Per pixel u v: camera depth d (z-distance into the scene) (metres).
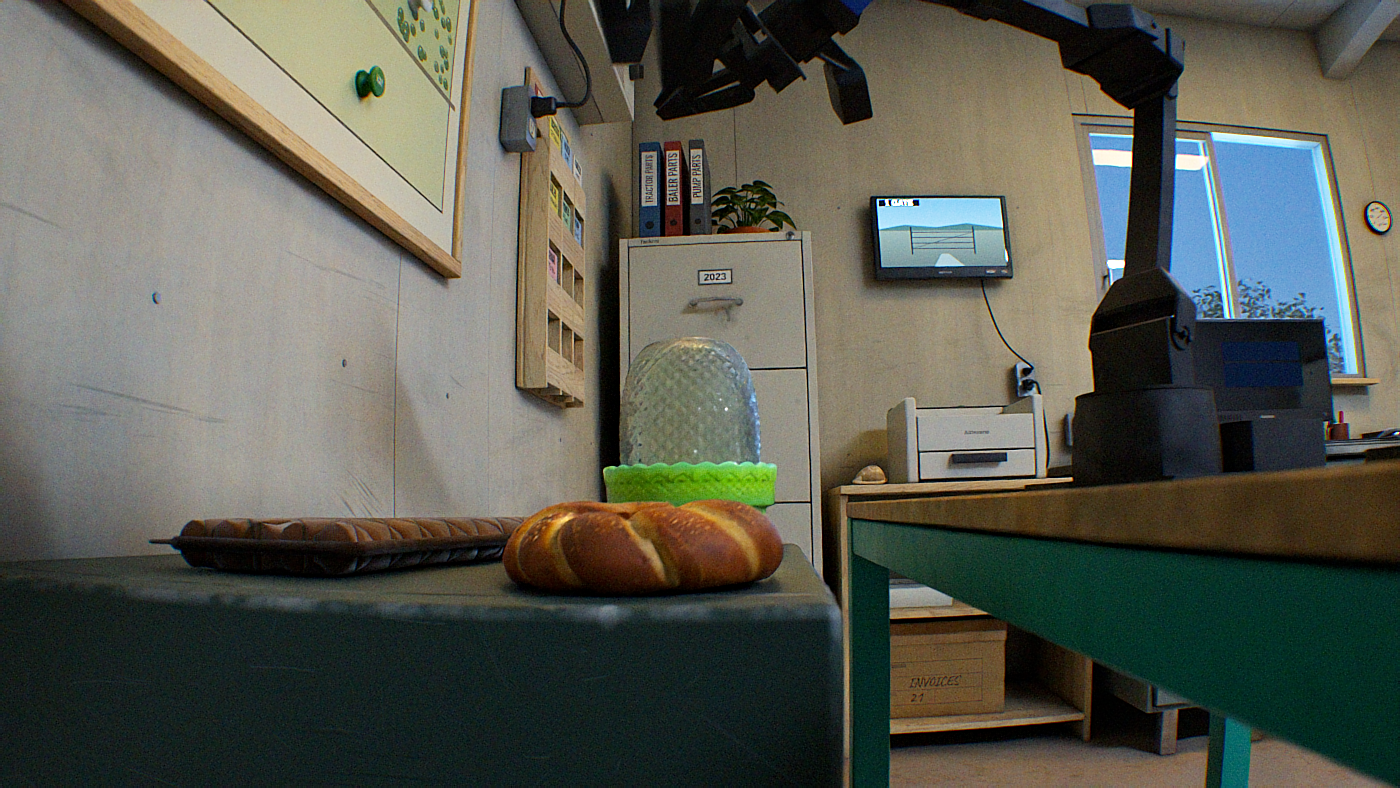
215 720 0.290
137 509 0.509
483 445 1.274
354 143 0.816
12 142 0.383
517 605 0.289
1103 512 0.232
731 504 0.342
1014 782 1.792
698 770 0.275
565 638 0.282
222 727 0.289
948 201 2.643
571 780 0.278
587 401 2.035
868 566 0.886
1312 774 1.504
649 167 2.233
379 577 0.397
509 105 1.363
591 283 2.111
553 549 0.327
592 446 2.078
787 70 0.605
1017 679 2.544
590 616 0.283
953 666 2.187
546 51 1.621
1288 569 0.140
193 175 0.570
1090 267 2.650
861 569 0.887
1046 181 2.689
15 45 0.377
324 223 0.789
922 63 2.762
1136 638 0.210
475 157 1.244
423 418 1.045
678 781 0.275
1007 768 1.902
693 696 0.277
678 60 0.235
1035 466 2.157
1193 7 2.627
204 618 0.294
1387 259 2.554
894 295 2.694
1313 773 1.509
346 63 0.785
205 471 0.594
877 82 2.768
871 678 0.875
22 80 0.385
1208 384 2.385
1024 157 2.703
